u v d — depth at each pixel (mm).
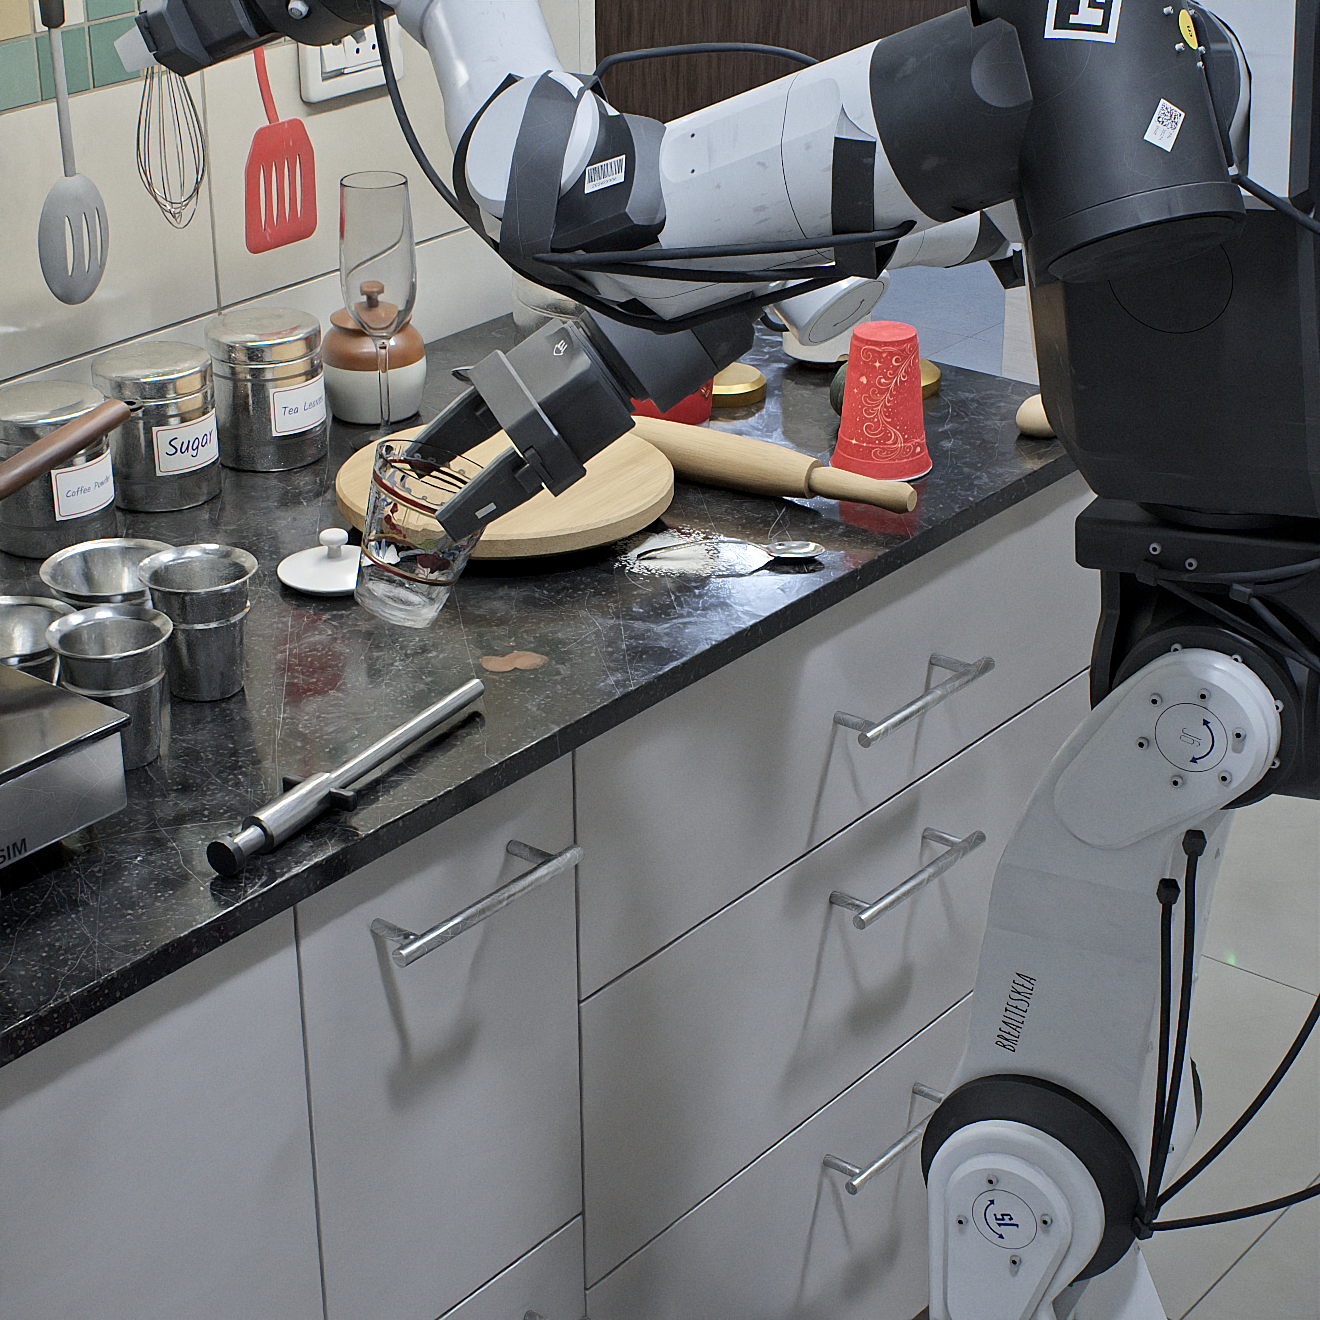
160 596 1715
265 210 2119
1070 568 2229
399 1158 1713
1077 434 1425
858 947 2112
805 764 1978
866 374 2070
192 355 2039
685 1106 1970
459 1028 1727
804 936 2042
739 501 2059
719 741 1880
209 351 2101
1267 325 1335
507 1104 1792
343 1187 1675
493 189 1325
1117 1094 1629
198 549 1765
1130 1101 1627
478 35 1420
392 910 1642
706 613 1870
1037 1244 1637
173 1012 1512
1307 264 1307
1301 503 1396
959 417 2224
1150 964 1583
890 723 1975
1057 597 2224
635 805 1819
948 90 1206
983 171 1219
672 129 1300
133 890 1529
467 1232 1794
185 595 1706
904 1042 2216
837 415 2230
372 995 1648
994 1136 1633
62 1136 1467
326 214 2271
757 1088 2046
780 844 1980
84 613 1672
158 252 2135
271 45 2173
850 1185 2125
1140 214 1163
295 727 1715
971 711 2158
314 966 1598
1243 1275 2577
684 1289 2038
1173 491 1427
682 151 1288
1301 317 1325
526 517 1934
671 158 1290
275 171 2116
